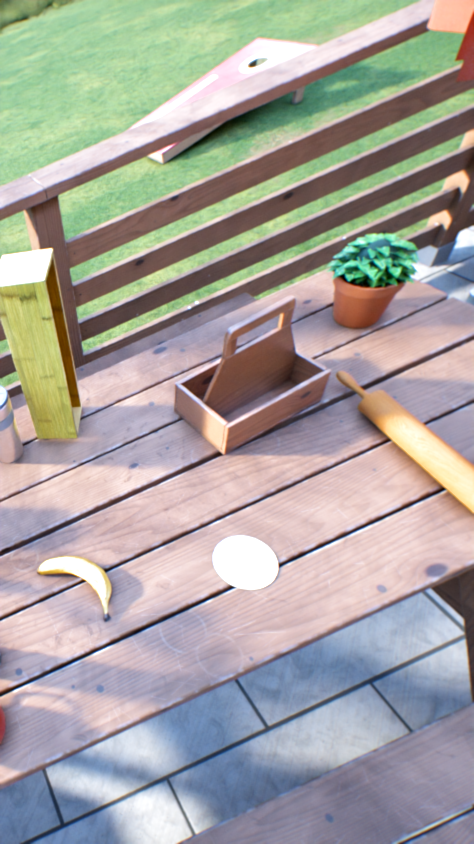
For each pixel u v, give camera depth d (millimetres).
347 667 1308
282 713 1283
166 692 729
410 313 1064
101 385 1175
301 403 950
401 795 813
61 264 1544
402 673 1268
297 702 1290
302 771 1199
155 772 1277
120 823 1230
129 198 3279
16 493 1046
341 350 1046
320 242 2454
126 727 724
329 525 820
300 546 811
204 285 1831
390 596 729
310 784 852
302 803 840
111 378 1181
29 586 896
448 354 968
